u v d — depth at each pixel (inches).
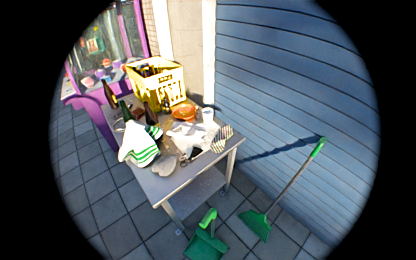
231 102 43.78
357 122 21.73
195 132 33.34
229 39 33.51
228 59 36.75
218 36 35.42
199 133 33.19
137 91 41.96
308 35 21.73
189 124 36.35
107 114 39.34
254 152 46.83
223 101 46.18
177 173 26.78
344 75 20.29
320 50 21.20
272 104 33.47
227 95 43.58
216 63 40.62
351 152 24.52
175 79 38.43
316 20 19.26
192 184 46.94
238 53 34.02
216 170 50.84
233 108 44.28
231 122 48.28
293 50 24.57
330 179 30.32
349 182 26.97
